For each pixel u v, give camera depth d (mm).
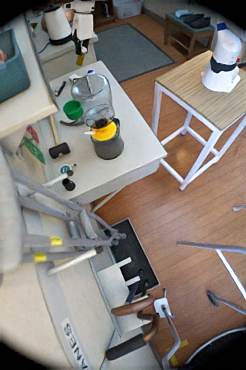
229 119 732
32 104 323
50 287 353
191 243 1049
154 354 996
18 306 249
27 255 293
